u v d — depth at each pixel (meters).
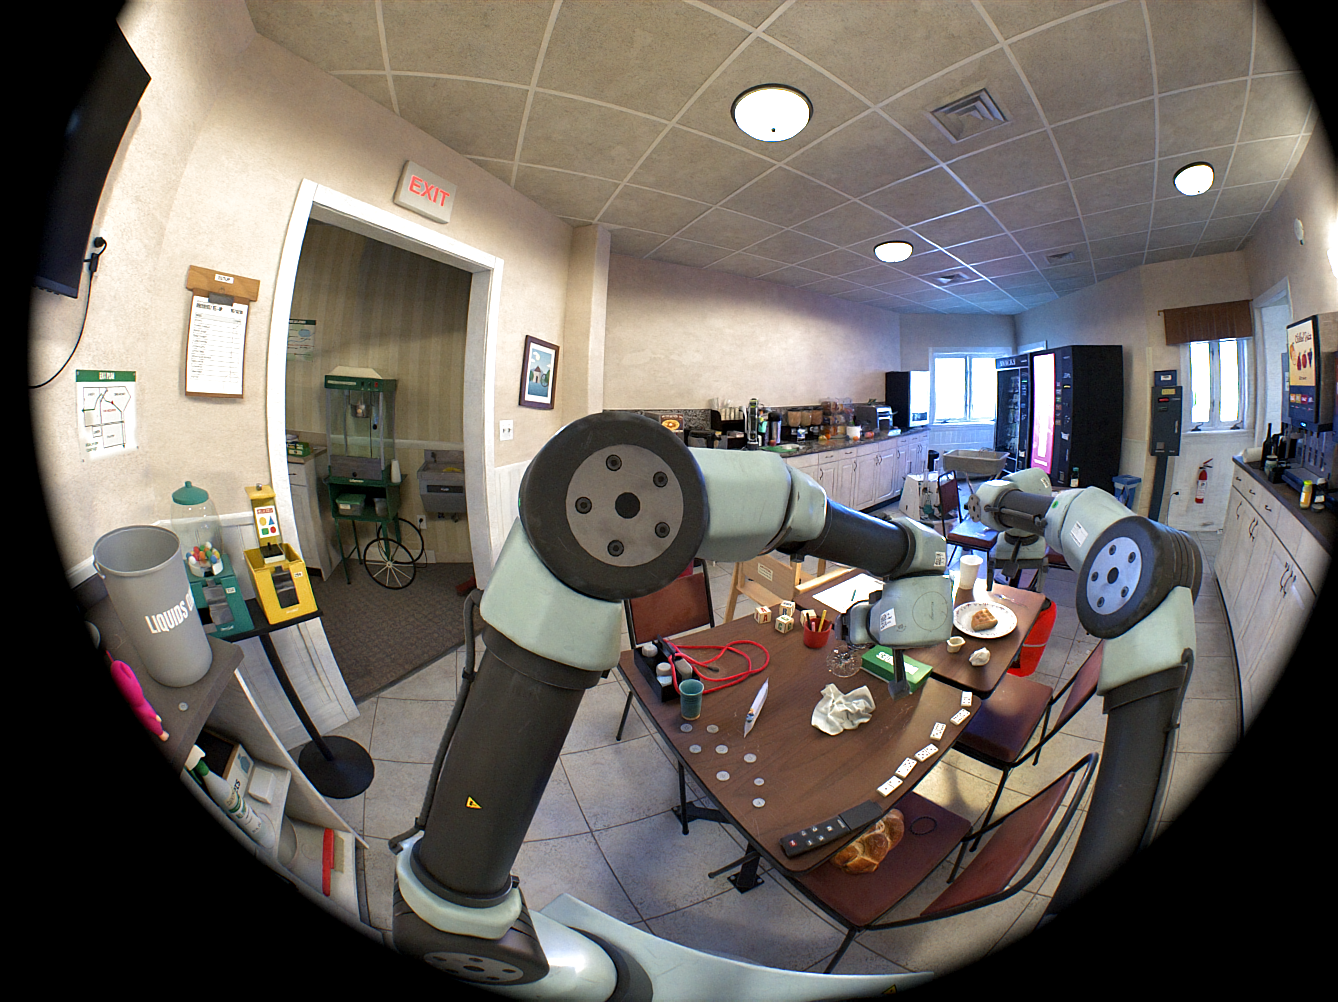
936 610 0.287
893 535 0.322
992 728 0.512
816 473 3.415
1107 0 0.314
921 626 0.280
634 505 0.197
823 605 1.069
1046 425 2.823
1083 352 2.389
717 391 3.664
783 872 0.187
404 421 2.298
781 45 0.996
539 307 2.296
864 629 0.380
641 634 1.101
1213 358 1.242
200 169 0.364
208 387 0.485
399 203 1.238
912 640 0.275
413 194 1.281
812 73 1.119
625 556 0.184
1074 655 0.898
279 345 0.769
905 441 4.201
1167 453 1.516
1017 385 3.747
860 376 4.791
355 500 1.766
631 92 1.268
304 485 1.517
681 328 3.514
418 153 1.300
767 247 3.016
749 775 0.418
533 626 0.153
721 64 1.112
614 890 0.289
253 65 0.411
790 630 0.942
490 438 1.835
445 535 2.359
